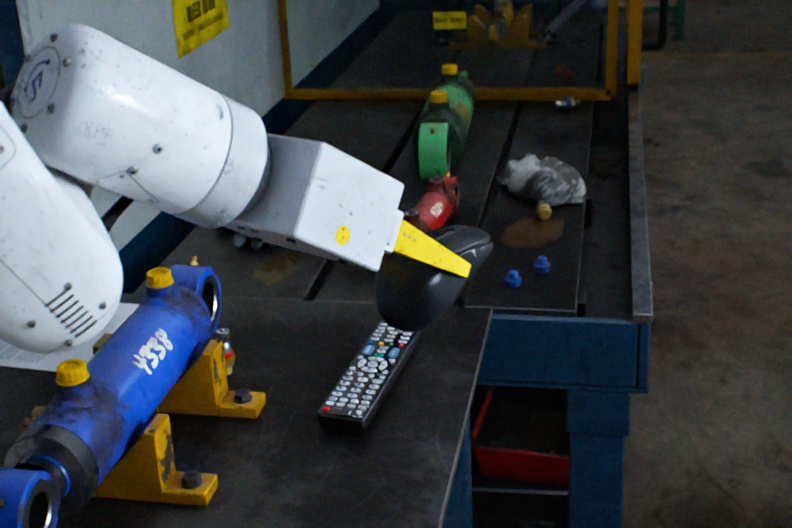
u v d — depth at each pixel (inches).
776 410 108.57
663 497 96.45
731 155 181.93
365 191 26.50
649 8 263.82
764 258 142.67
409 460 38.22
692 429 106.24
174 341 40.12
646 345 51.66
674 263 142.77
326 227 25.79
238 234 63.96
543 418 91.83
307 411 41.65
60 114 22.07
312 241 25.55
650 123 201.37
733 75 230.14
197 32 74.27
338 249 26.18
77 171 23.24
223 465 38.57
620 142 88.35
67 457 33.11
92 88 22.11
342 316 49.11
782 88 218.61
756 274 138.25
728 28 272.97
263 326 48.61
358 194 26.35
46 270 21.35
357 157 78.71
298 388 43.32
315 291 59.28
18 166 20.30
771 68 233.82
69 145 22.37
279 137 26.38
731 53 248.21
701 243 148.38
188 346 41.02
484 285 57.23
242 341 47.37
